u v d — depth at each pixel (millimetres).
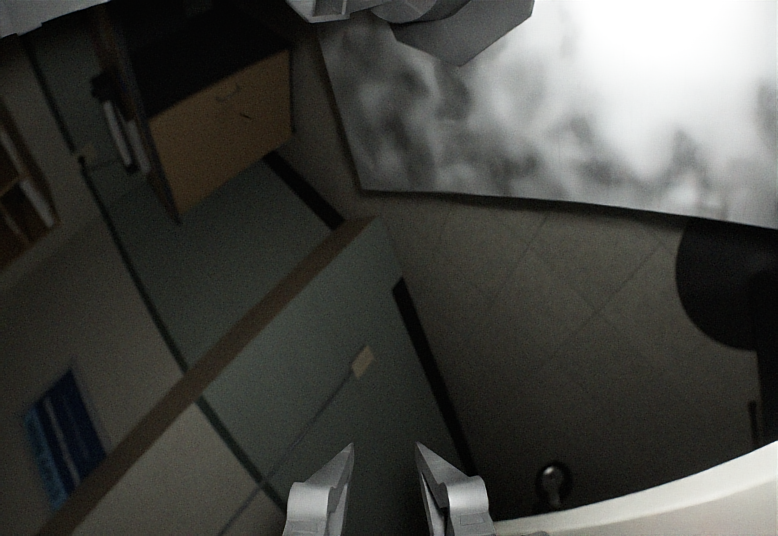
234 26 1349
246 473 1089
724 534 181
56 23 863
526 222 1039
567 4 228
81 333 1127
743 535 167
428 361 1793
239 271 1468
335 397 1374
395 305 1616
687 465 983
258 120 1370
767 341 457
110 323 1189
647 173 247
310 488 140
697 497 191
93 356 1101
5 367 940
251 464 1104
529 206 1004
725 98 179
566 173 302
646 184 252
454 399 1911
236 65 1182
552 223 975
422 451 196
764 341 464
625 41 213
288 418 1218
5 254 890
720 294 676
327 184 1702
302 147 1692
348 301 1419
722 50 167
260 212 1659
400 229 1486
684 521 206
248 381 1107
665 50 195
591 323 1039
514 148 327
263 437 1142
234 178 1736
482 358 1541
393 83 387
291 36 1327
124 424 1023
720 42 166
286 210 1701
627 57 217
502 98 309
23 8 94
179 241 1469
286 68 1345
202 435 983
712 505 180
